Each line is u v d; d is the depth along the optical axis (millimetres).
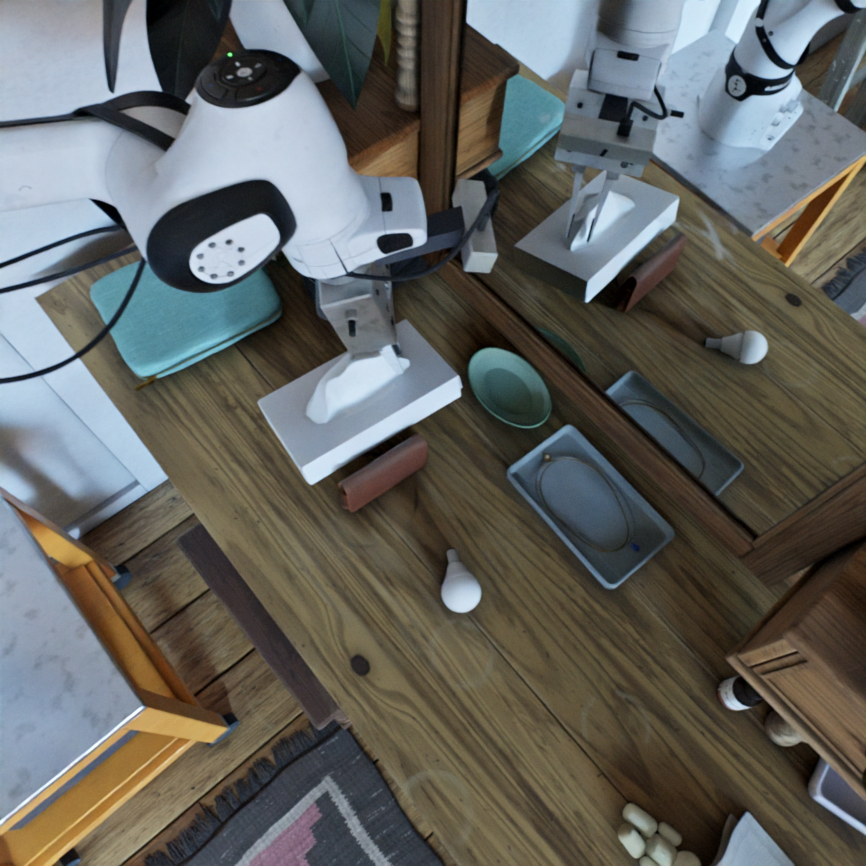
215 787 1380
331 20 652
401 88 747
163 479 1643
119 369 939
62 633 961
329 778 1386
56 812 1162
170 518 1612
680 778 747
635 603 826
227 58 496
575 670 791
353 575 830
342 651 792
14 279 1003
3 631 960
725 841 707
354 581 827
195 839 1331
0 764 890
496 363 953
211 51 598
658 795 740
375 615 811
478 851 713
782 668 596
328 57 673
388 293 717
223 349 958
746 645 651
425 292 1009
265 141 492
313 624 804
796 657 571
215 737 1323
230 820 1350
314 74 751
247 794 1371
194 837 1333
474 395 939
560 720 768
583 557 848
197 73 609
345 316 654
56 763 893
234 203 504
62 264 1039
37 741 903
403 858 1331
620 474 896
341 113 761
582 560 846
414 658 792
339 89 701
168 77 618
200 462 886
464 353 967
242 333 948
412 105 755
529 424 905
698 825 729
